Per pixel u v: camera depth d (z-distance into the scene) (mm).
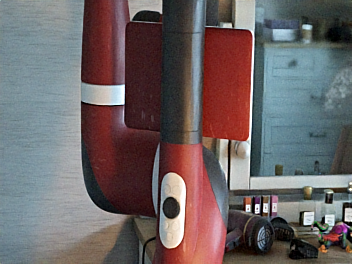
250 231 2237
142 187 1655
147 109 1633
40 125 2458
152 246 2293
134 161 1662
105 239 2544
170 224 1572
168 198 1567
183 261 1575
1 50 2406
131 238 2561
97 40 1667
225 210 1634
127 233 2557
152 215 1688
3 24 2398
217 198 1623
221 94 1576
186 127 1557
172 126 1560
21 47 2417
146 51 1620
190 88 1550
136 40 1626
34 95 2443
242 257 2236
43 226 2498
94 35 1668
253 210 2451
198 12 1538
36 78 2438
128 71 1640
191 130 1562
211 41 1572
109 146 1683
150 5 2481
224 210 1631
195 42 1543
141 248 2505
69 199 2505
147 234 2388
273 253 2274
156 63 1615
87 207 2520
